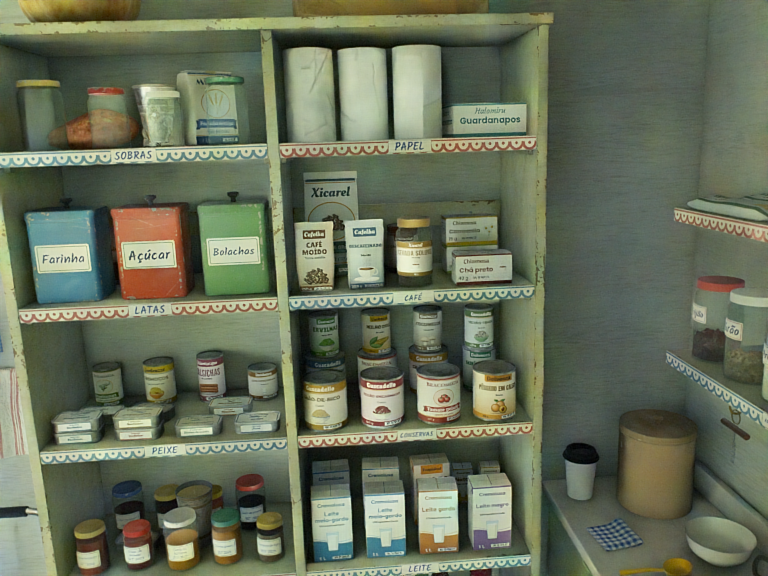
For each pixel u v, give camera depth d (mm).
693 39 1744
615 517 1743
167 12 1632
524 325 1601
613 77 1748
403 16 1352
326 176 1637
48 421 1540
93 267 1452
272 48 1354
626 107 1766
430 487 1628
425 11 1387
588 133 1772
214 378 1728
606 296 1867
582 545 1630
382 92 1450
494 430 1560
